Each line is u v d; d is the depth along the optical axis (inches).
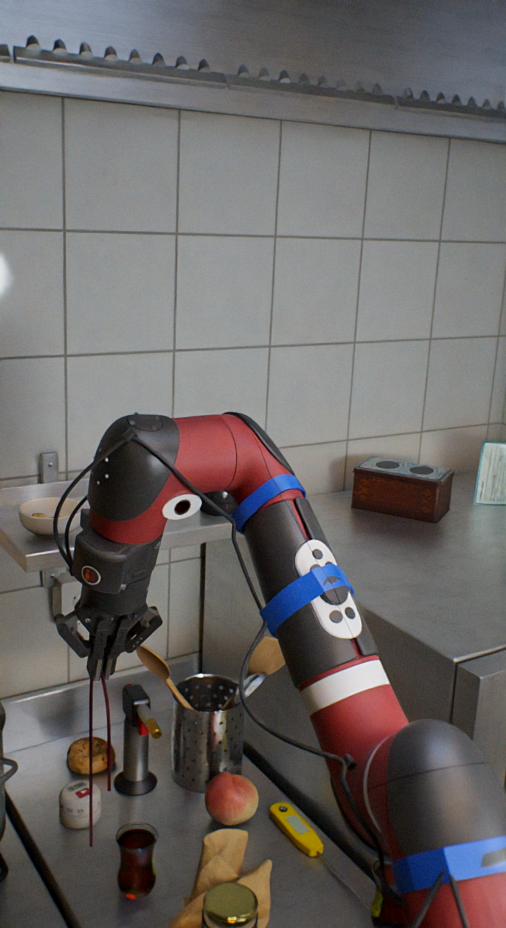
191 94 57.03
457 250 73.92
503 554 60.47
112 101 56.20
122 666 67.10
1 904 50.72
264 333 66.27
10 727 62.73
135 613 41.54
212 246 62.31
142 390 62.26
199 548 68.06
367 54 62.95
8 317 56.21
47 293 57.11
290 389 68.74
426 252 72.28
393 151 68.17
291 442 70.05
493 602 52.76
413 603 52.14
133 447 35.63
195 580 68.61
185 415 64.55
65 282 57.54
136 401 62.24
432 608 51.58
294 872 52.93
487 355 78.72
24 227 55.34
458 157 71.55
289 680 59.24
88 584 37.77
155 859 53.50
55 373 58.71
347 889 51.77
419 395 75.75
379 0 62.37
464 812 27.16
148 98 55.66
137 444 35.65
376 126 64.83
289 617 36.19
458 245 73.84
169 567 67.09
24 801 58.17
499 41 68.67
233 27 57.36
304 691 35.79
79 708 65.26
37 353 57.75
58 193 55.89
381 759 29.65
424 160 69.89
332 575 36.45
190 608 69.02
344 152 65.94
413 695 48.67
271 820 57.37
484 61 68.41
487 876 26.34
